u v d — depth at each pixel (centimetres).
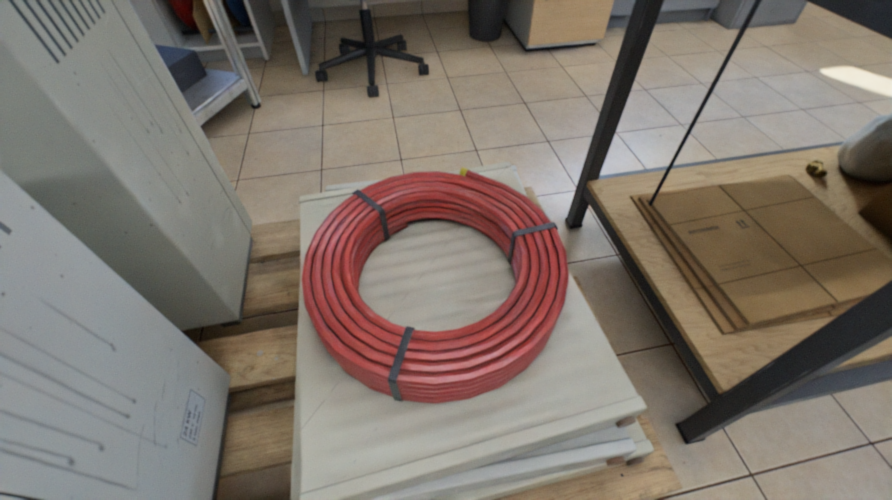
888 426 86.7
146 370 51.6
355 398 57.9
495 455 53.8
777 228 95.2
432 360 53.2
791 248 91.1
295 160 148.2
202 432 62.0
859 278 85.5
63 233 42.3
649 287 89.5
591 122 165.1
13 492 33.0
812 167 110.7
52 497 36.3
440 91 181.7
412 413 56.3
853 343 49.0
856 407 89.4
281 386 90.2
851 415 88.2
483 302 69.0
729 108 172.2
